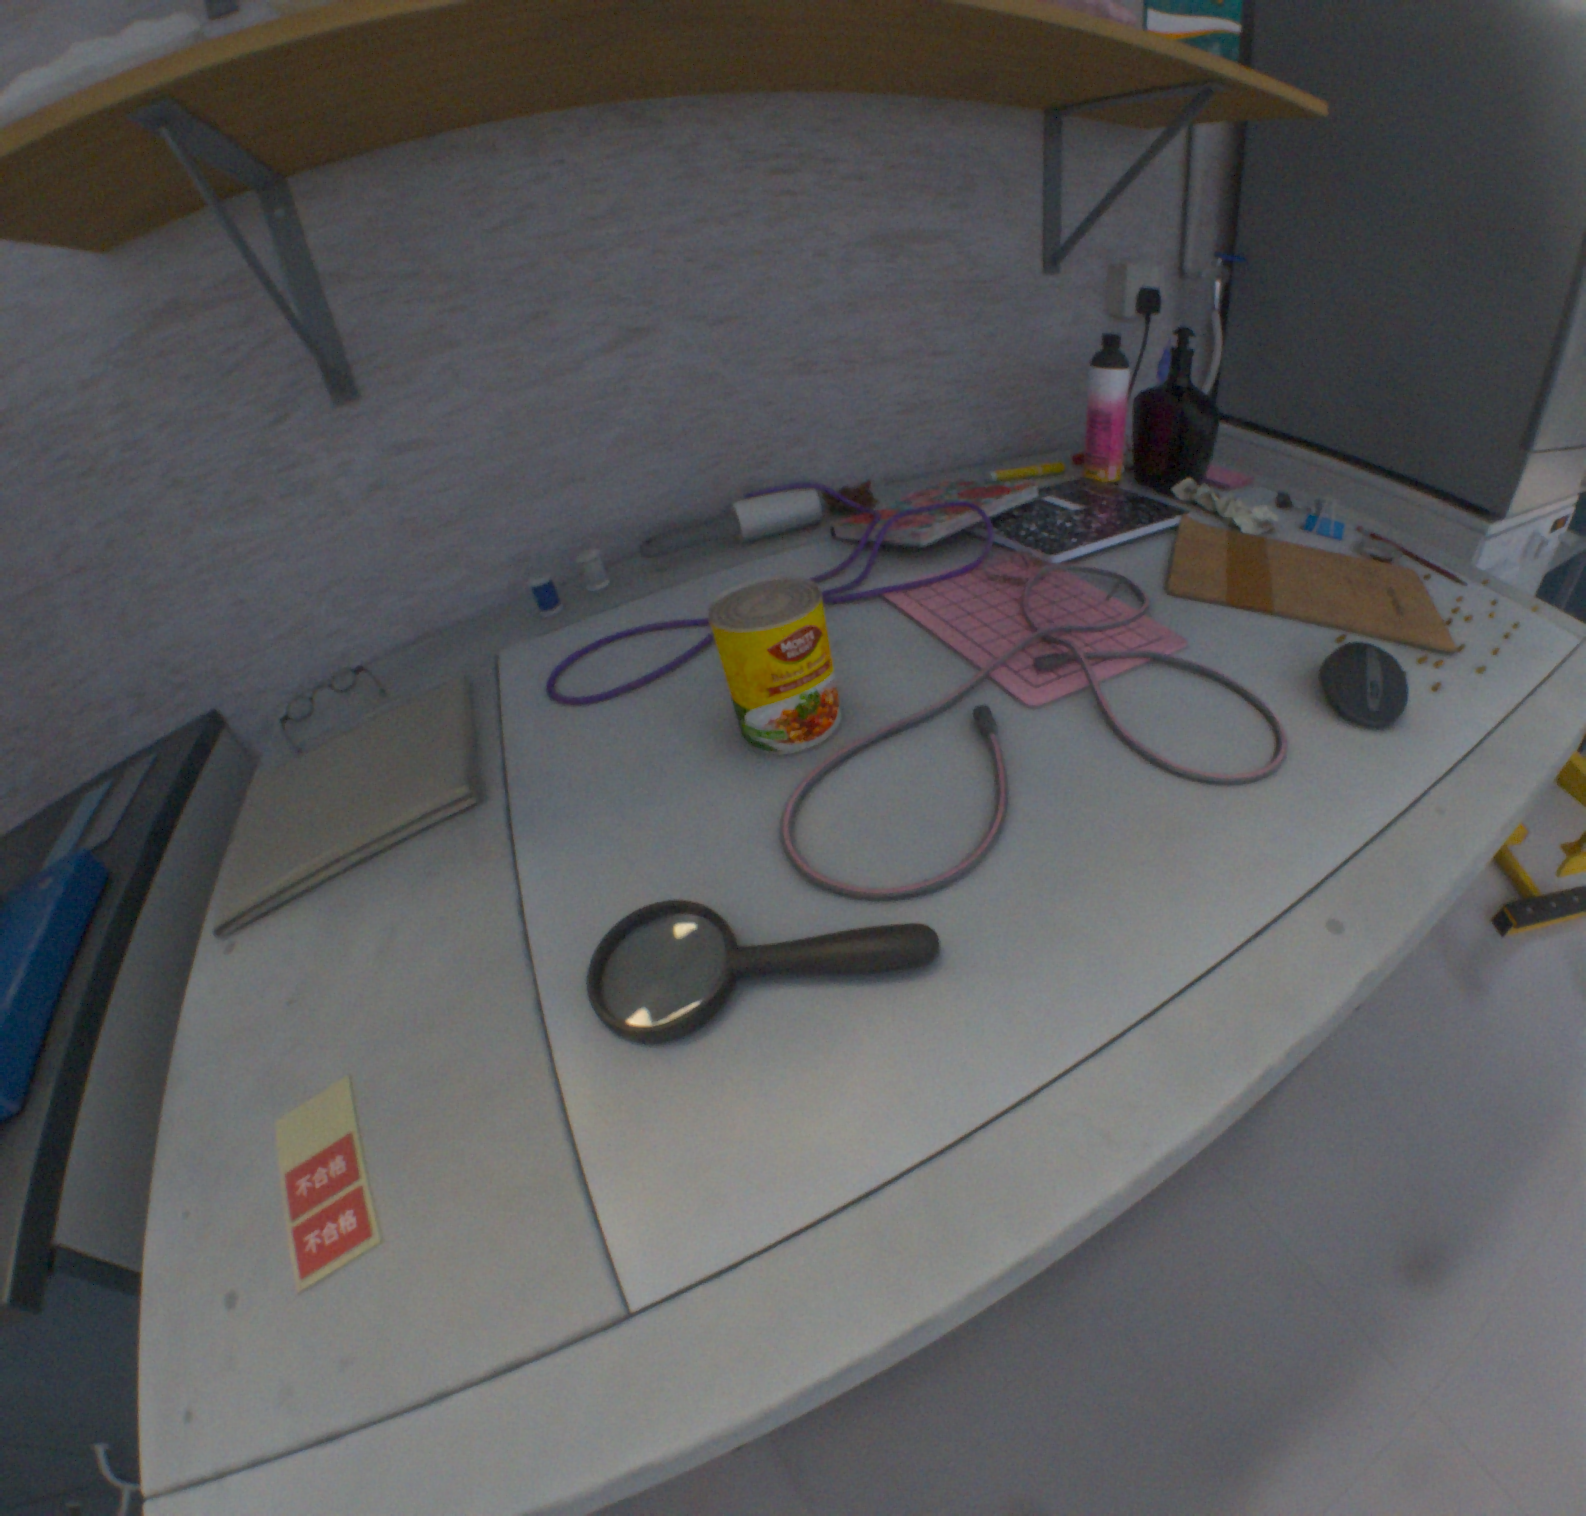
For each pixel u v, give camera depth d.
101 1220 0.218
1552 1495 0.514
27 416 0.275
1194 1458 0.666
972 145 0.633
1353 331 0.775
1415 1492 0.574
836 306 0.709
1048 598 0.602
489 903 0.372
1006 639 0.550
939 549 0.703
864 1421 0.731
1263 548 0.691
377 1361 0.187
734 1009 0.321
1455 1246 0.815
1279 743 0.444
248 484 0.463
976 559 0.680
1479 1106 0.975
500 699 0.544
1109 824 0.401
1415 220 0.606
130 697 0.479
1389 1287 0.792
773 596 0.422
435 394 0.534
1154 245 0.847
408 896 0.377
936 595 0.613
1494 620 0.597
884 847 0.395
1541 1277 0.746
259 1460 0.145
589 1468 0.172
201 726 0.525
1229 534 0.719
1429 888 0.350
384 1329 0.198
